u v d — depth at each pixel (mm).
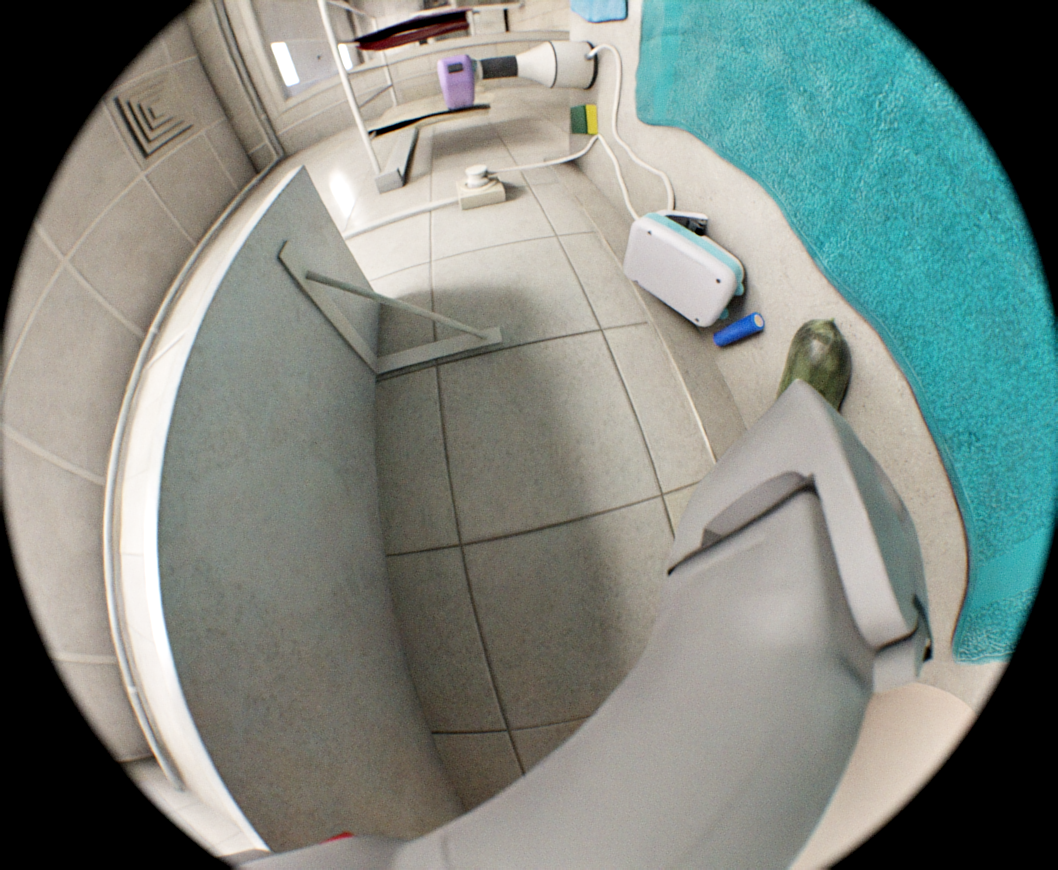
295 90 1088
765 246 186
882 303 92
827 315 148
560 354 340
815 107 64
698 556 85
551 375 330
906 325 79
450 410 320
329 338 242
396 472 297
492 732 193
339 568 185
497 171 439
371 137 435
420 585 254
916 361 77
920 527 77
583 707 202
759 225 182
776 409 97
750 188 171
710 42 91
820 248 129
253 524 117
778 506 62
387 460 302
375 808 70
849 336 132
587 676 216
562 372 331
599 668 218
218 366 109
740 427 281
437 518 278
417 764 141
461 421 315
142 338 496
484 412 317
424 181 543
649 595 242
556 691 211
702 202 240
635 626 232
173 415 75
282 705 76
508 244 420
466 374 336
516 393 324
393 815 75
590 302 368
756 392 256
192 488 81
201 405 95
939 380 61
